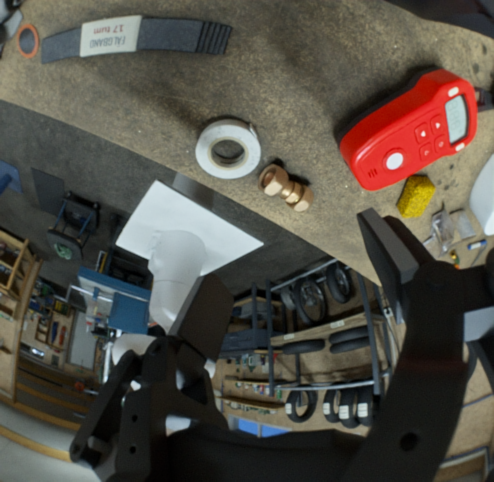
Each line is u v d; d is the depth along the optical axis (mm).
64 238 1057
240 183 183
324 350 1945
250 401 2347
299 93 112
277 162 164
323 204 203
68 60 65
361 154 105
